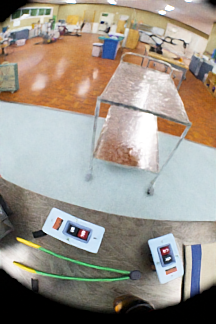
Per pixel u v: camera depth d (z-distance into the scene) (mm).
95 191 1269
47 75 2678
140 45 8119
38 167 1295
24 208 276
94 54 4059
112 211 1172
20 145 1409
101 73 3101
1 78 1924
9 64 1742
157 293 190
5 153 1290
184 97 3139
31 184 1161
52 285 171
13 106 1826
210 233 308
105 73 3139
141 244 279
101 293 183
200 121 2530
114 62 3917
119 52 5119
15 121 1631
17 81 2017
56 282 180
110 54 3979
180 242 289
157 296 184
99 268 213
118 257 251
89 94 2350
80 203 1163
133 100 917
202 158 1835
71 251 241
